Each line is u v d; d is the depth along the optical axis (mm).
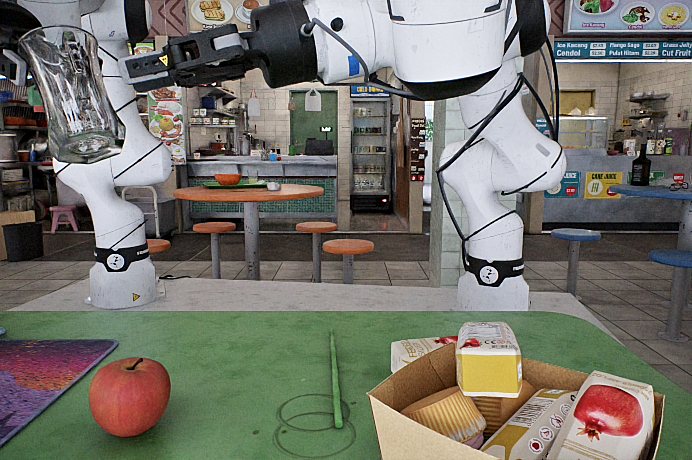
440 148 2891
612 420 319
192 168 5917
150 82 475
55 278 3813
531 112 5673
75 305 1167
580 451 307
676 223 5990
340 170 9303
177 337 654
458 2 373
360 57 441
